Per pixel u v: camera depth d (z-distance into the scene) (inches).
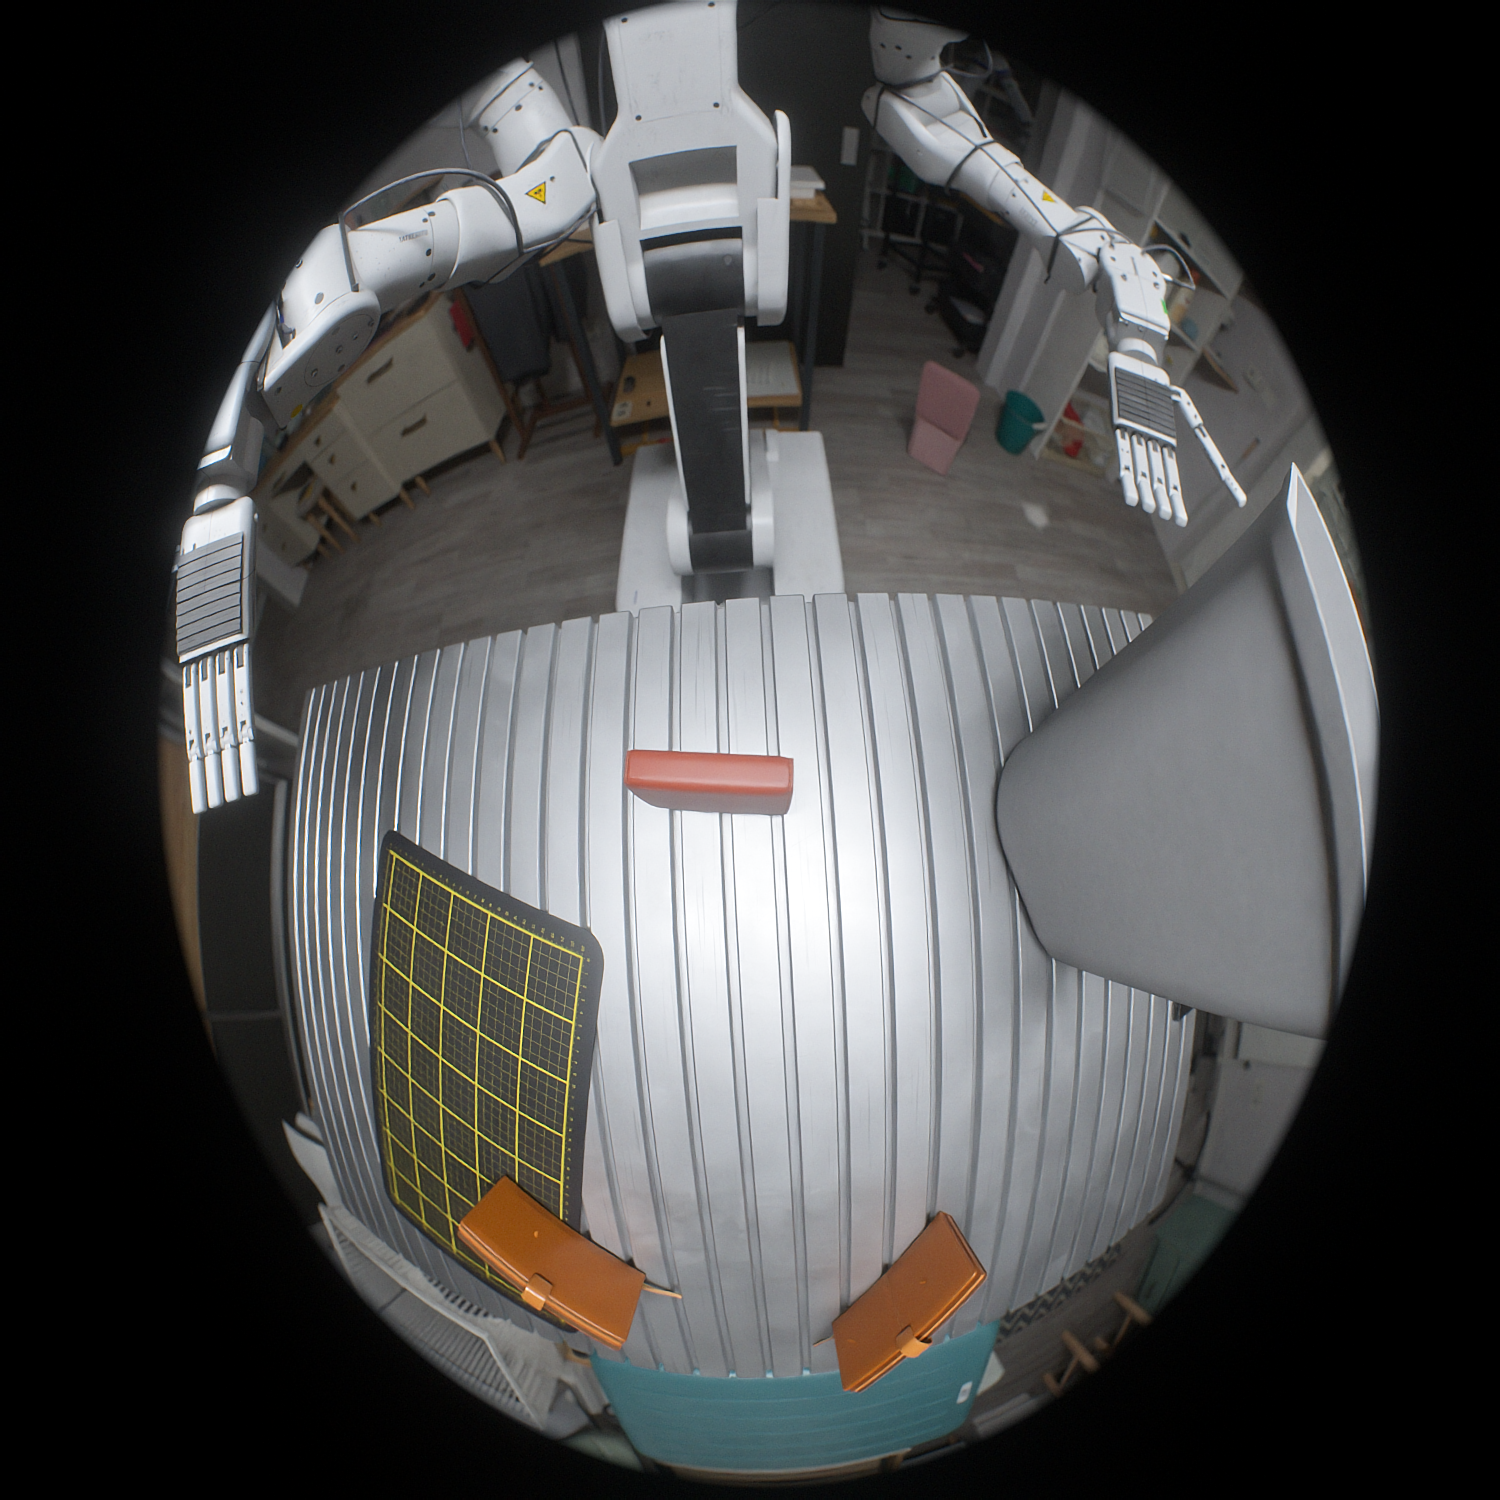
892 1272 8.53
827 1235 9.42
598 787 12.93
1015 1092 10.62
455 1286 6.96
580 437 57.77
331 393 28.36
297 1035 30.79
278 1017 27.04
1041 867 9.91
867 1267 8.94
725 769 9.53
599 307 48.18
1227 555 5.53
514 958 11.47
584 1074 10.69
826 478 36.65
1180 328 25.39
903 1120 10.50
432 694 13.78
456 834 12.44
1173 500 9.07
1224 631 3.39
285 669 49.37
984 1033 11.11
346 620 51.14
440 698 13.63
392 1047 10.12
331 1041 9.65
